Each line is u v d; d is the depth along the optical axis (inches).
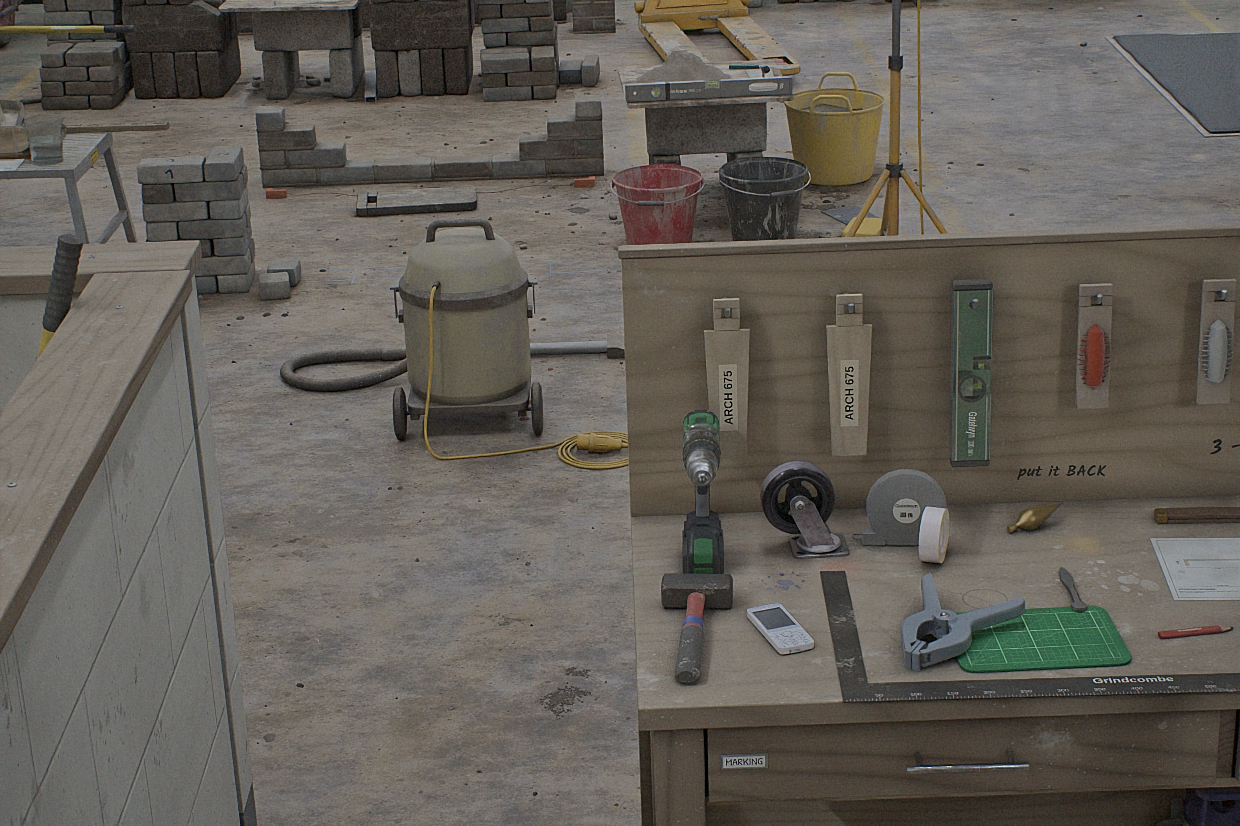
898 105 256.81
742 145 313.75
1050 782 120.14
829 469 138.63
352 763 177.71
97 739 101.59
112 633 105.24
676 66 314.42
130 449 110.46
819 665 120.62
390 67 385.61
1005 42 411.79
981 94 375.58
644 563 133.21
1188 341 135.71
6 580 87.20
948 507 139.27
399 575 209.52
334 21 384.18
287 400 253.07
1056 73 387.74
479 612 201.78
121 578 107.50
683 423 132.84
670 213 294.33
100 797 101.77
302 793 173.73
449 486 228.69
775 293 134.10
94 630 101.75
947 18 433.15
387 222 317.34
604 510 221.80
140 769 110.14
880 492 132.88
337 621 201.06
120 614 107.02
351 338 271.93
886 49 409.77
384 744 180.33
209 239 287.21
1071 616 124.65
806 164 327.16
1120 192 318.97
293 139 333.48
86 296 119.84
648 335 135.01
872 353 135.69
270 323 278.13
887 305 134.51
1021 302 134.57
